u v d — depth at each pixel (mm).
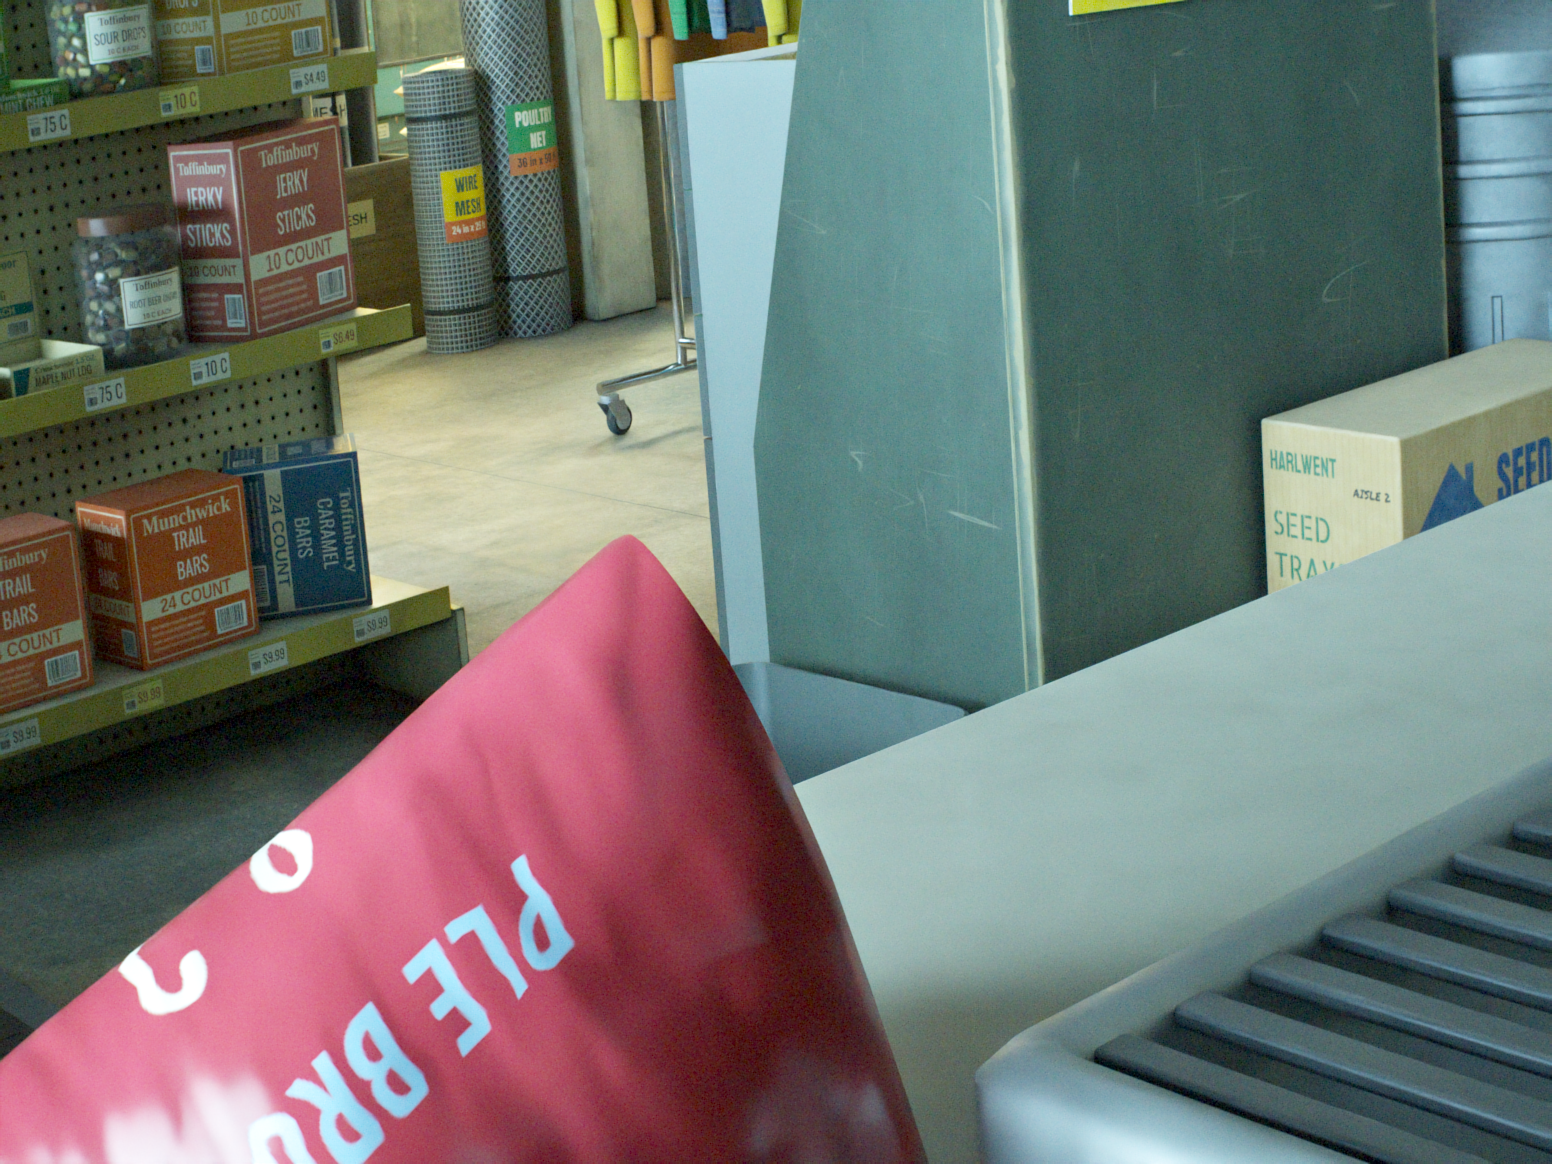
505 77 7013
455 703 331
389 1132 313
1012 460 2274
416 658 4115
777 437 2510
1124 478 2339
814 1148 345
